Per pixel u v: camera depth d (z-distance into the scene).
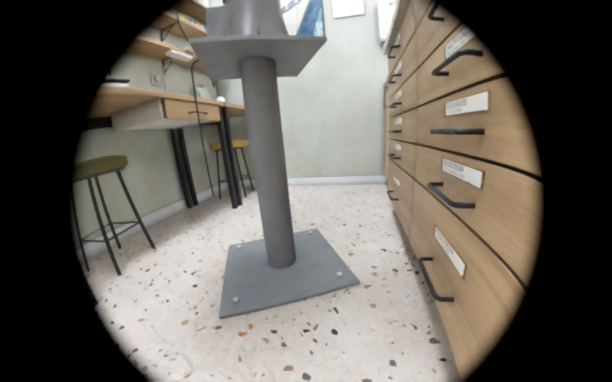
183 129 1.581
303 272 0.720
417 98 0.538
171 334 0.502
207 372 0.405
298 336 0.493
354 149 1.844
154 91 0.816
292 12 1.579
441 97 0.390
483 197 0.248
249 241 0.975
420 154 0.534
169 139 1.453
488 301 0.222
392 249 0.835
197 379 0.387
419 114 0.525
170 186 1.475
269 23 0.491
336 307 0.575
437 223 0.417
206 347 0.469
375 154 1.816
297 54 0.559
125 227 1.125
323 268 0.733
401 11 0.563
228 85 1.919
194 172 1.717
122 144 1.104
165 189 1.432
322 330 0.505
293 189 1.943
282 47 0.502
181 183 1.580
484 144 0.241
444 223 0.380
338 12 1.508
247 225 1.198
